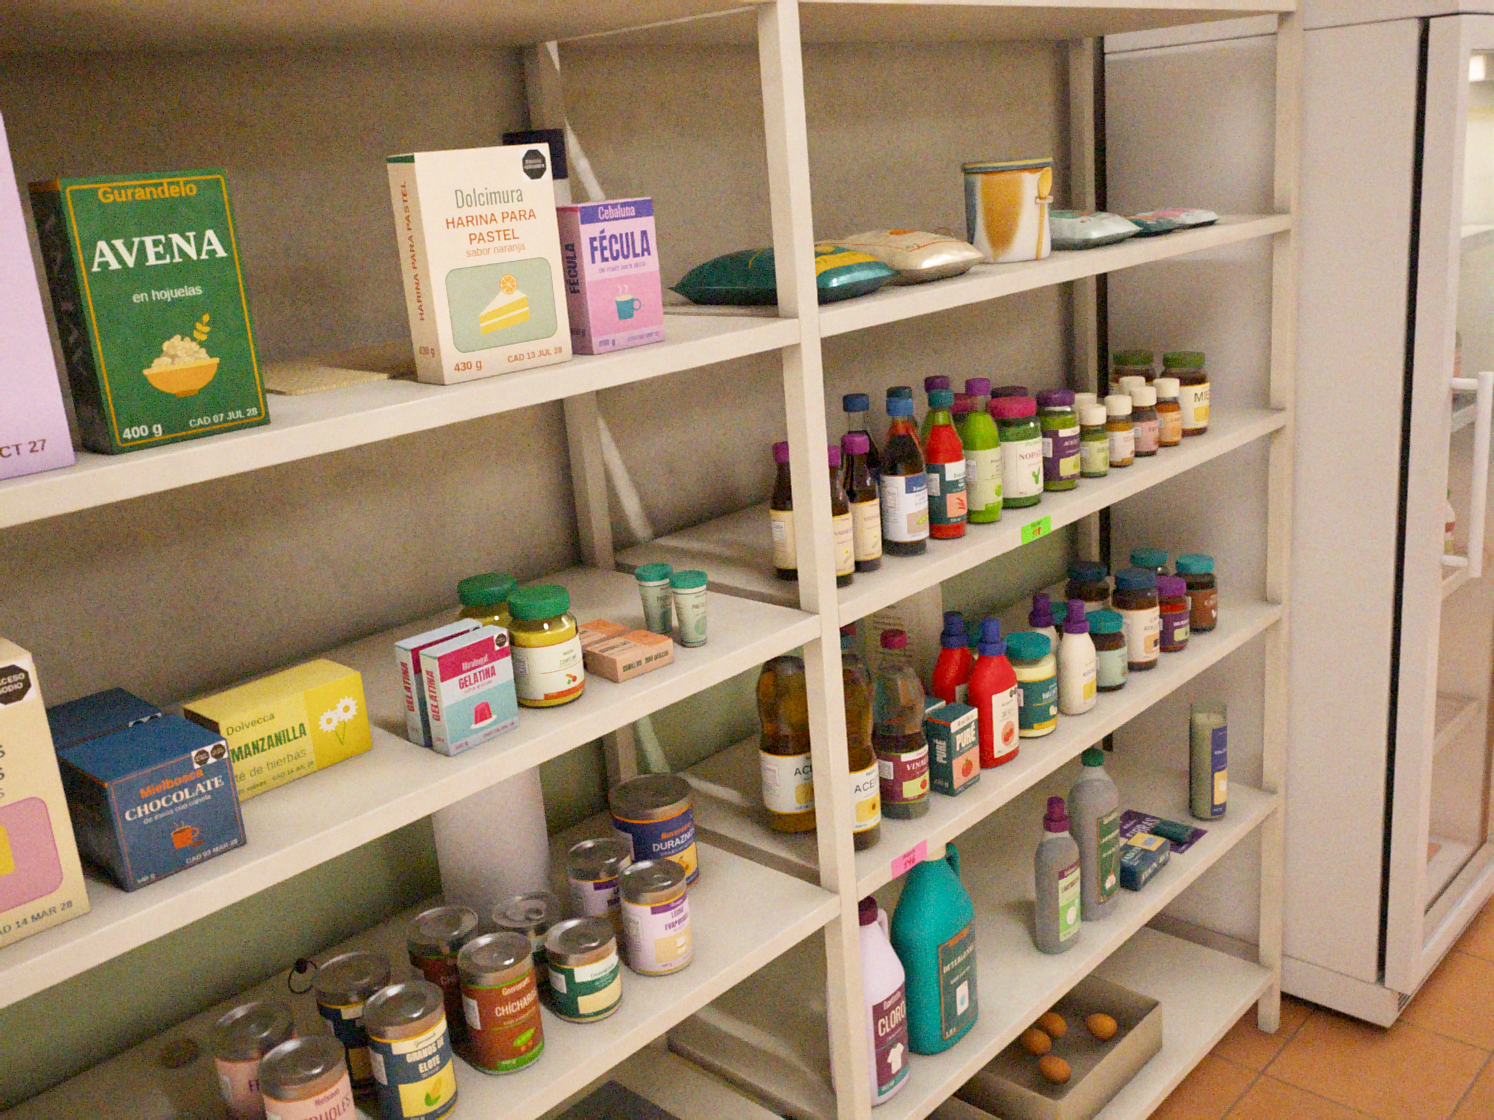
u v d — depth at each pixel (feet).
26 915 3.270
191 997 4.979
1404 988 8.493
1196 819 8.155
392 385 4.028
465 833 5.054
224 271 3.412
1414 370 7.562
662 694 4.528
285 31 4.158
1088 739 6.607
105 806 3.407
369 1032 4.177
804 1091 6.104
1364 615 8.085
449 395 3.795
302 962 4.972
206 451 3.324
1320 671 8.352
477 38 4.898
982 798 6.026
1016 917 7.305
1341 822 8.502
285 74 4.791
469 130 5.346
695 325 4.821
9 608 4.368
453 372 3.944
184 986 4.954
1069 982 6.782
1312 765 8.538
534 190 4.040
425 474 5.402
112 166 4.420
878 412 7.370
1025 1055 8.062
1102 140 8.616
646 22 4.832
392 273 5.187
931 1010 6.198
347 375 4.216
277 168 4.813
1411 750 8.096
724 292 5.324
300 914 5.254
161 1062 4.672
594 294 4.265
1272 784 8.387
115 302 3.246
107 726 3.726
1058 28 6.987
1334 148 7.556
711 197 6.303
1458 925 9.036
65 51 4.198
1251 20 7.684
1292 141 7.376
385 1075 4.183
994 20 6.093
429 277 3.856
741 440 6.647
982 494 5.969
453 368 3.942
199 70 4.578
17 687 3.186
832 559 5.063
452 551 5.539
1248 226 7.124
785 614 5.086
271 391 4.072
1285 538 7.966
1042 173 5.975
